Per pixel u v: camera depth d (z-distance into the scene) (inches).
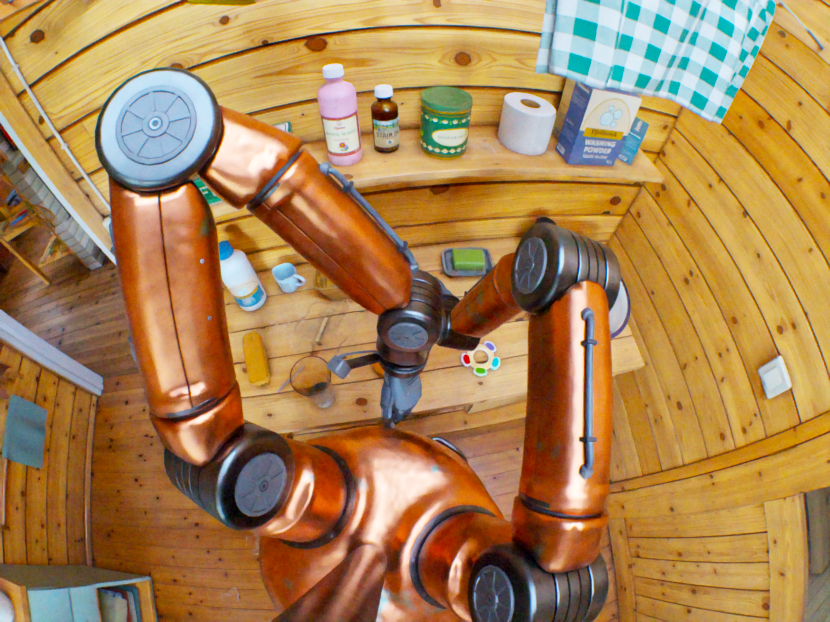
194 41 16.54
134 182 7.50
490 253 40.55
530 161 24.49
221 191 9.46
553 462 10.57
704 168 22.44
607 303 11.59
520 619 8.87
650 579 36.19
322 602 5.89
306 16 16.84
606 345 10.99
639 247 36.95
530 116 21.58
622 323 30.89
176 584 50.45
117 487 58.47
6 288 89.63
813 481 12.50
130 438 62.85
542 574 9.56
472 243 41.33
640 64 8.84
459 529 15.06
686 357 31.44
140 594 46.05
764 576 15.78
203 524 55.43
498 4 16.36
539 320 12.66
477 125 26.92
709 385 27.83
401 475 18.66
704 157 21.88
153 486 58.55
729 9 4.45
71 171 22.34
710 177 22.07
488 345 35.24
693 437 30.54
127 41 14.53
